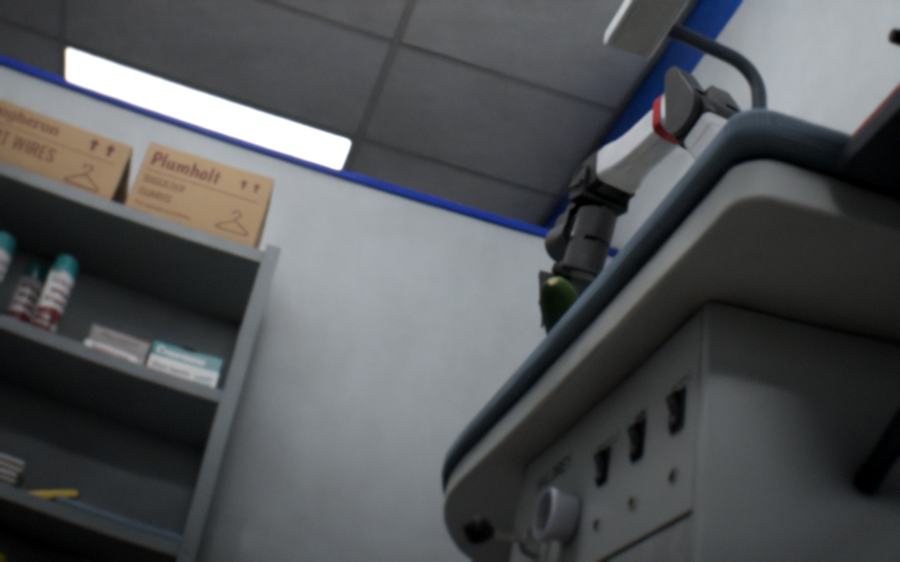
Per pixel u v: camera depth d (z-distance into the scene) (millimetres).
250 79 4024
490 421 1227
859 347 889
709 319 866
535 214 4412
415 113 4035
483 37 3689
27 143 2557
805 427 820
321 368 2815
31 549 2222
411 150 4205
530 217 4433
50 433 2436
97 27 3934
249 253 2527
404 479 2675
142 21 3871
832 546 753
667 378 903
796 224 788
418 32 3714
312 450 2651
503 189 4313
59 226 2566
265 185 2723
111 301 2735
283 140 4266
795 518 762
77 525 1969
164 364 2395
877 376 874
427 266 3131
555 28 3613
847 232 789
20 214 2560
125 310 2733
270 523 2481
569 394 1047
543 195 4302
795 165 804
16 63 3094
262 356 2782
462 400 2881
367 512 2582
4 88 3038
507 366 2994
